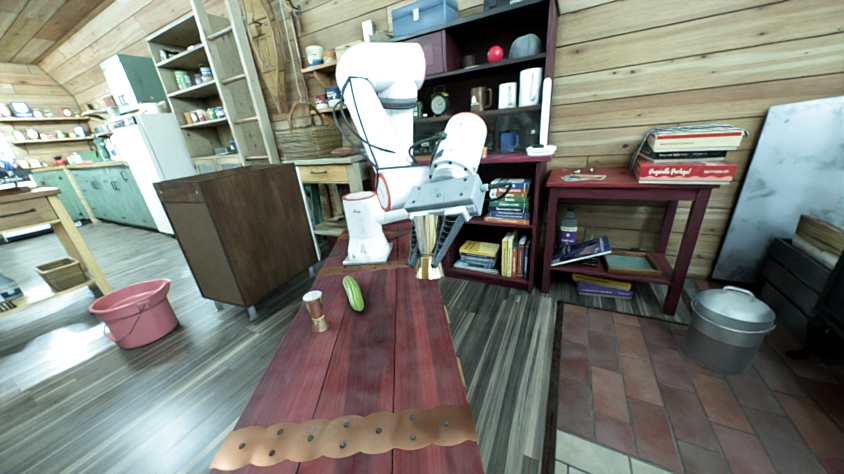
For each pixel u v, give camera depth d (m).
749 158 1.267
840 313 0.873
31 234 3.955
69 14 2.865
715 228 1.410
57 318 1.832
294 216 1.783
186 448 0.950
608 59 1.368
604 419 0.892
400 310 0.695
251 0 2.071
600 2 1.309
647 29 1.275
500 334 1.301
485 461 0.826
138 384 1.236
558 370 1.077
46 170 3.980
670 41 1.251
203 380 1.221
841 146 1.111
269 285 1.643
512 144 1.513
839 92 1.091
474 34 1.531
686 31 1.218
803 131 1.141
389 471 0.371
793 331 1.121
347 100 0.653
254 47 2.235
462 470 0.364
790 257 1.173
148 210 3.299
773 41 1.121
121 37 3.072
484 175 1.851
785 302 1.174
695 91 1.270
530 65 1.422
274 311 1.659
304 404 0.477
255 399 0.496
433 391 0.476
